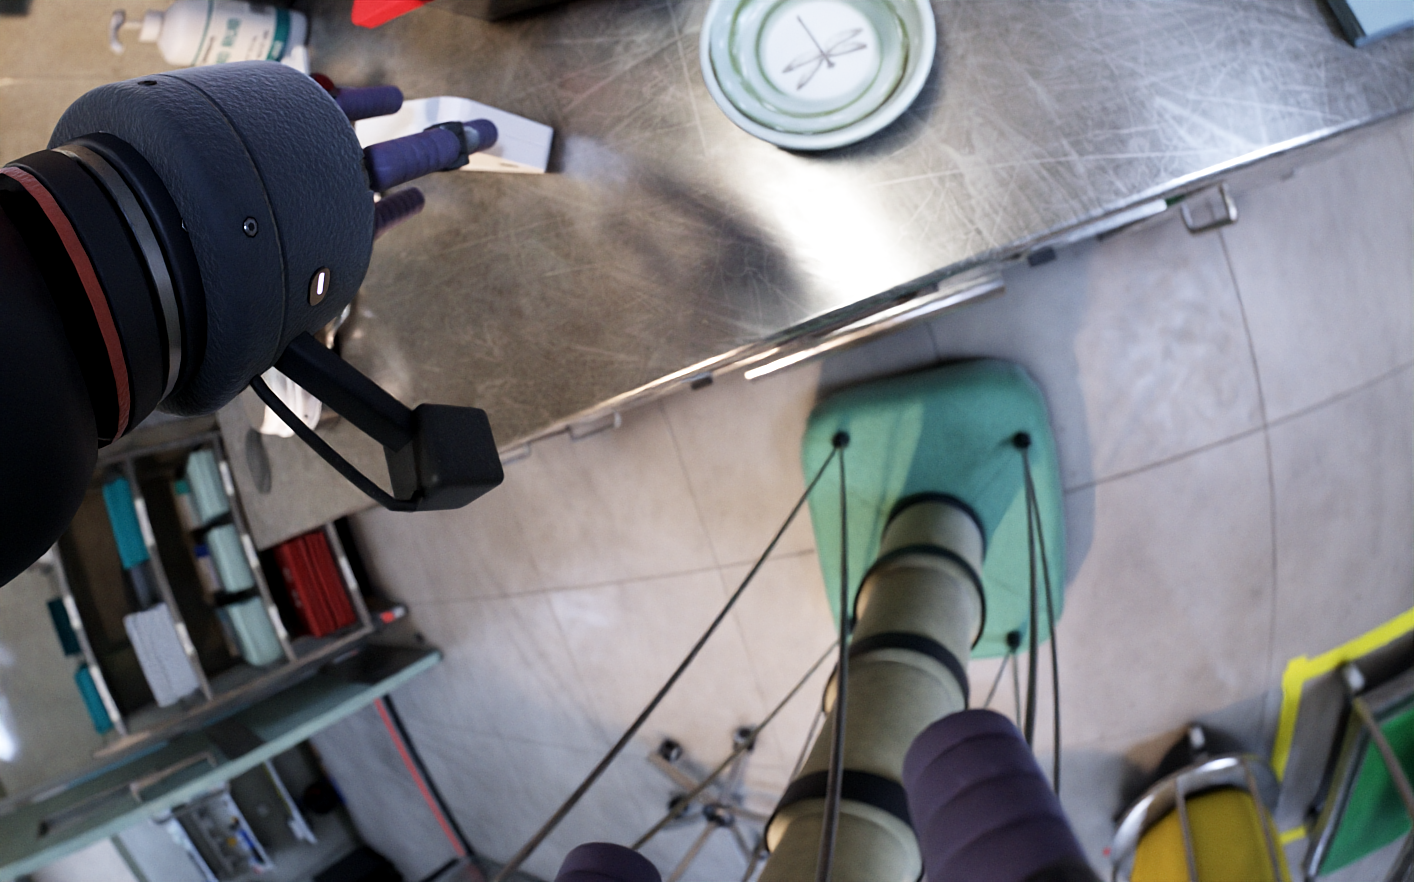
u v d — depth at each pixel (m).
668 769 1.367
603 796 1.706
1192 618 0.681
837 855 0.270
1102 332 0.736
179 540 1.916
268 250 0.093
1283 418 0.538
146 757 1.436
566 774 1.791
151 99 0.068
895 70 0.170
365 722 2.807
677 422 1.253
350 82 0.371
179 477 1.945
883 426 0.832
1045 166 0.157
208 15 0.316
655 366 0.270
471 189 0.315
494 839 2.288
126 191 0.069
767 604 1.214
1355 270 0.381
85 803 1.040
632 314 0.271
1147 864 0.528
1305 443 0.509
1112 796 0.785
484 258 0.320
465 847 2.529
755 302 0.235
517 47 0.275
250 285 0.091
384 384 0.405
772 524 1.171
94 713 1.139
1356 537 0.430
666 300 0.259
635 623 1.446
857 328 0.551
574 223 0.279
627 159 0.254
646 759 1.383
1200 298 0.613
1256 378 0.566
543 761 1.850
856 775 0.322
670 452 1.279
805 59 0.190
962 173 0.176
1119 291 0.703
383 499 0.127
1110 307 0.719
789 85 0.196
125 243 0.068
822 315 0.221
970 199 0.177
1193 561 0.678
